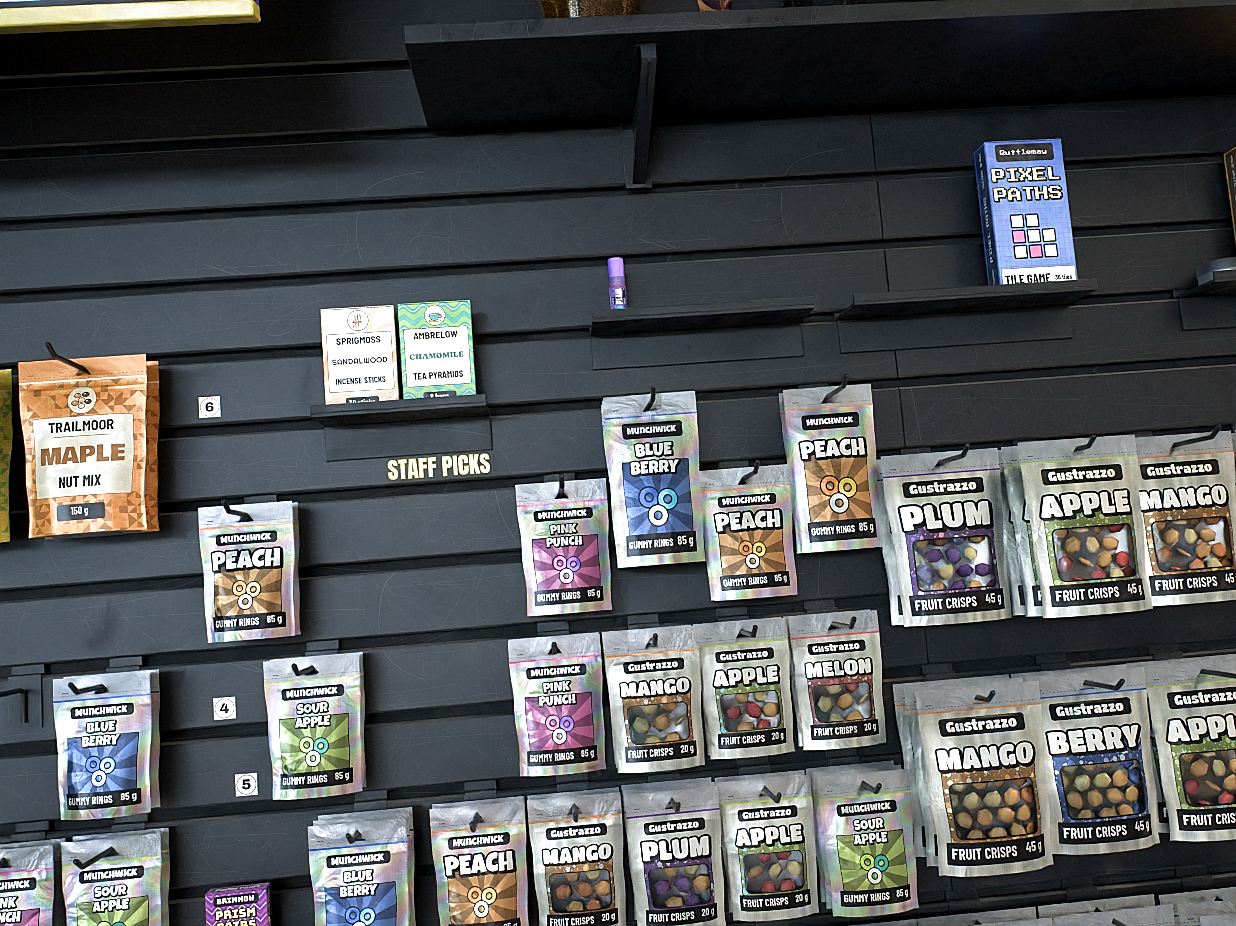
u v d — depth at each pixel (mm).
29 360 1150
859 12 1031
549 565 1104
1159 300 1233
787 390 1144
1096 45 1119
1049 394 1212
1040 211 1179
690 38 1035
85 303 1160
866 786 1068
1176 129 1254
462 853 1070
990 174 1178
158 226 1173
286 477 1153
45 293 1174
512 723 1141
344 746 1072
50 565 1130
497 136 1205
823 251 1230
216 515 1092
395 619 1145
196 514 1144
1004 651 1179
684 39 1036
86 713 1062
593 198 1204
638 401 1100
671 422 1098
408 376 1122
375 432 1159
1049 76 1186
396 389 1123
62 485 1063
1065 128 1246
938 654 1175
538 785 1151
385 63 1223
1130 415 1215
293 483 1153
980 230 1227
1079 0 1045
